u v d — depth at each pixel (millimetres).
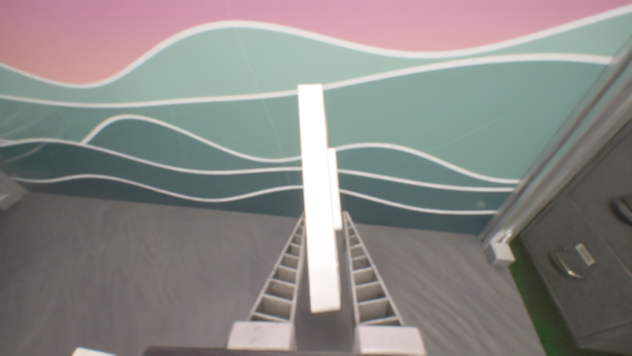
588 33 216
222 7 249
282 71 286
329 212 163
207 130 370
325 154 171
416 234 454
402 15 229
